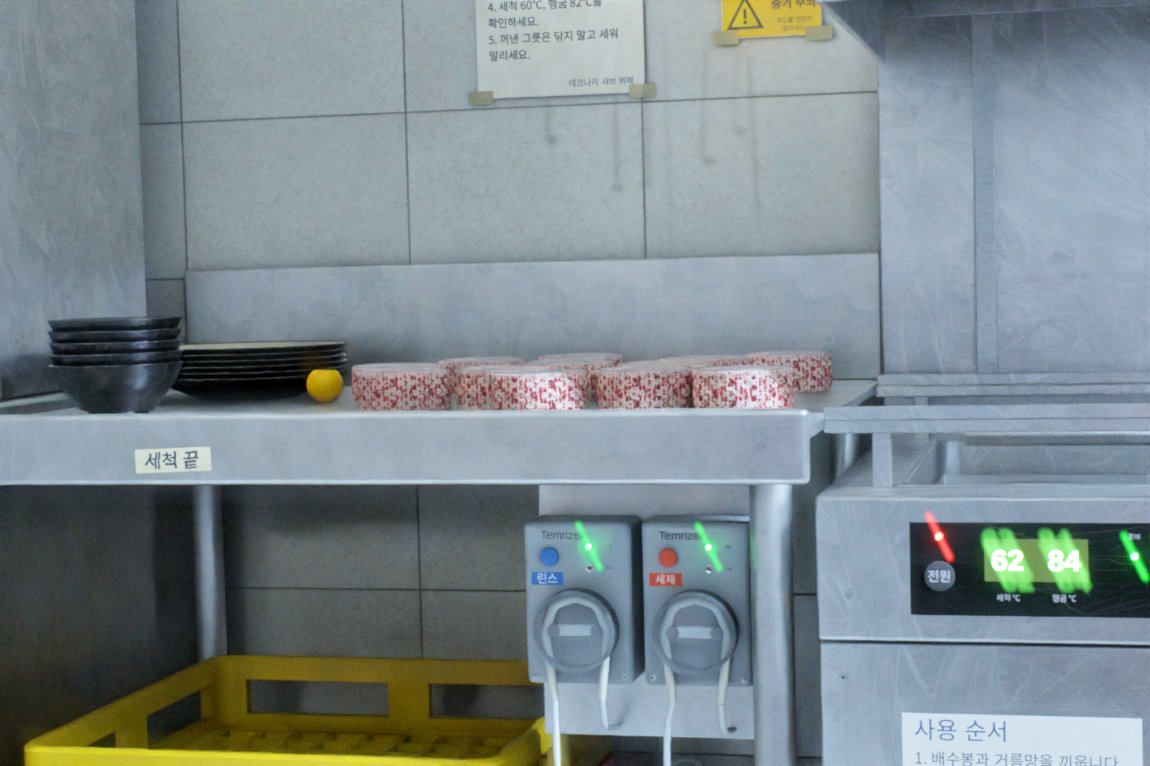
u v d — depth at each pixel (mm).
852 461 2436
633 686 1973
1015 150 2372
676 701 1892
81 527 2416
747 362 2245
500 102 2587
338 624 2681
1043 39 2357
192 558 2716
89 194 2456
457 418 1871
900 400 2420
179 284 2701
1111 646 1776
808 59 2495
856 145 2489
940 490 1826
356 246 2642
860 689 1823
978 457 2326
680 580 1894
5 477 1979
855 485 1884
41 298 2340
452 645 2647
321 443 1903
